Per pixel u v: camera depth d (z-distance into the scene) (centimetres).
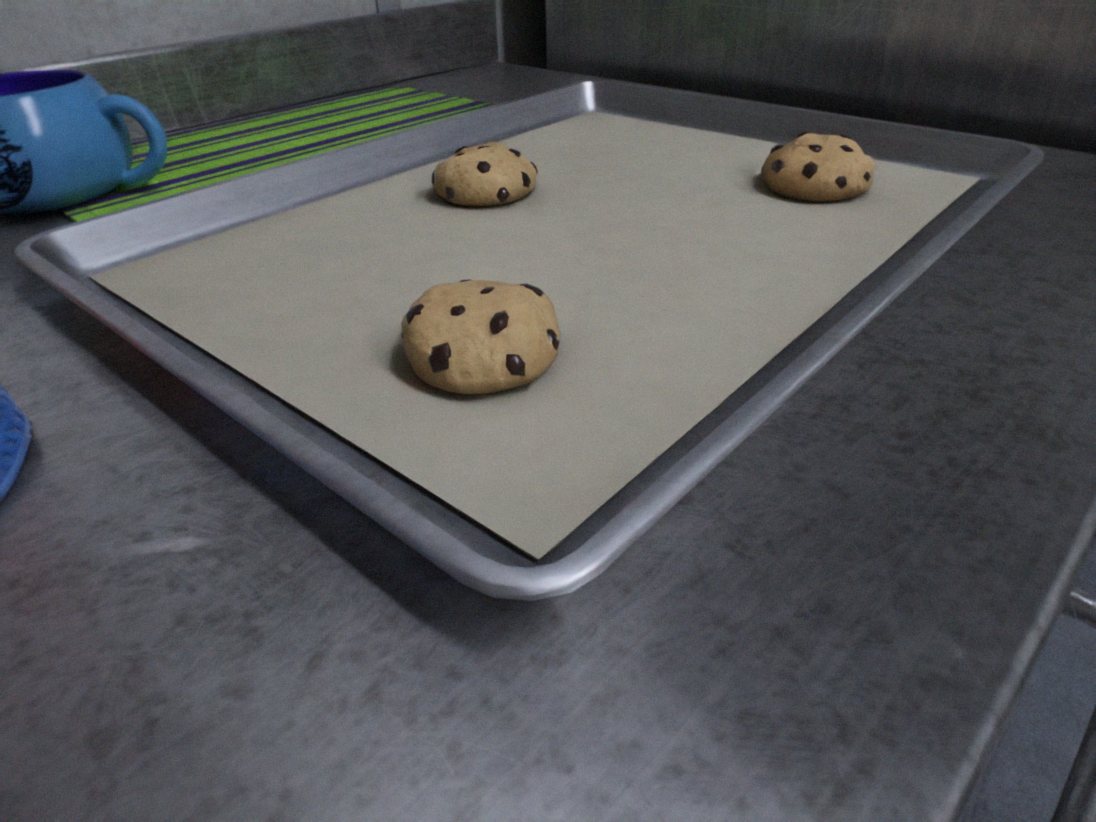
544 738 15.3
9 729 15.8
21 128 38.2
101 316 27.1
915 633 17.1
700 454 19.3
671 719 15.6
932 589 18.2
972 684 16.0
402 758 15.0
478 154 39.6
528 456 22.3
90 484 22.5
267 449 23.7
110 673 16.9
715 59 66.0
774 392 21.6
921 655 16.6
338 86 66.5
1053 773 104.3
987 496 20.9
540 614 17.9
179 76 56.8
